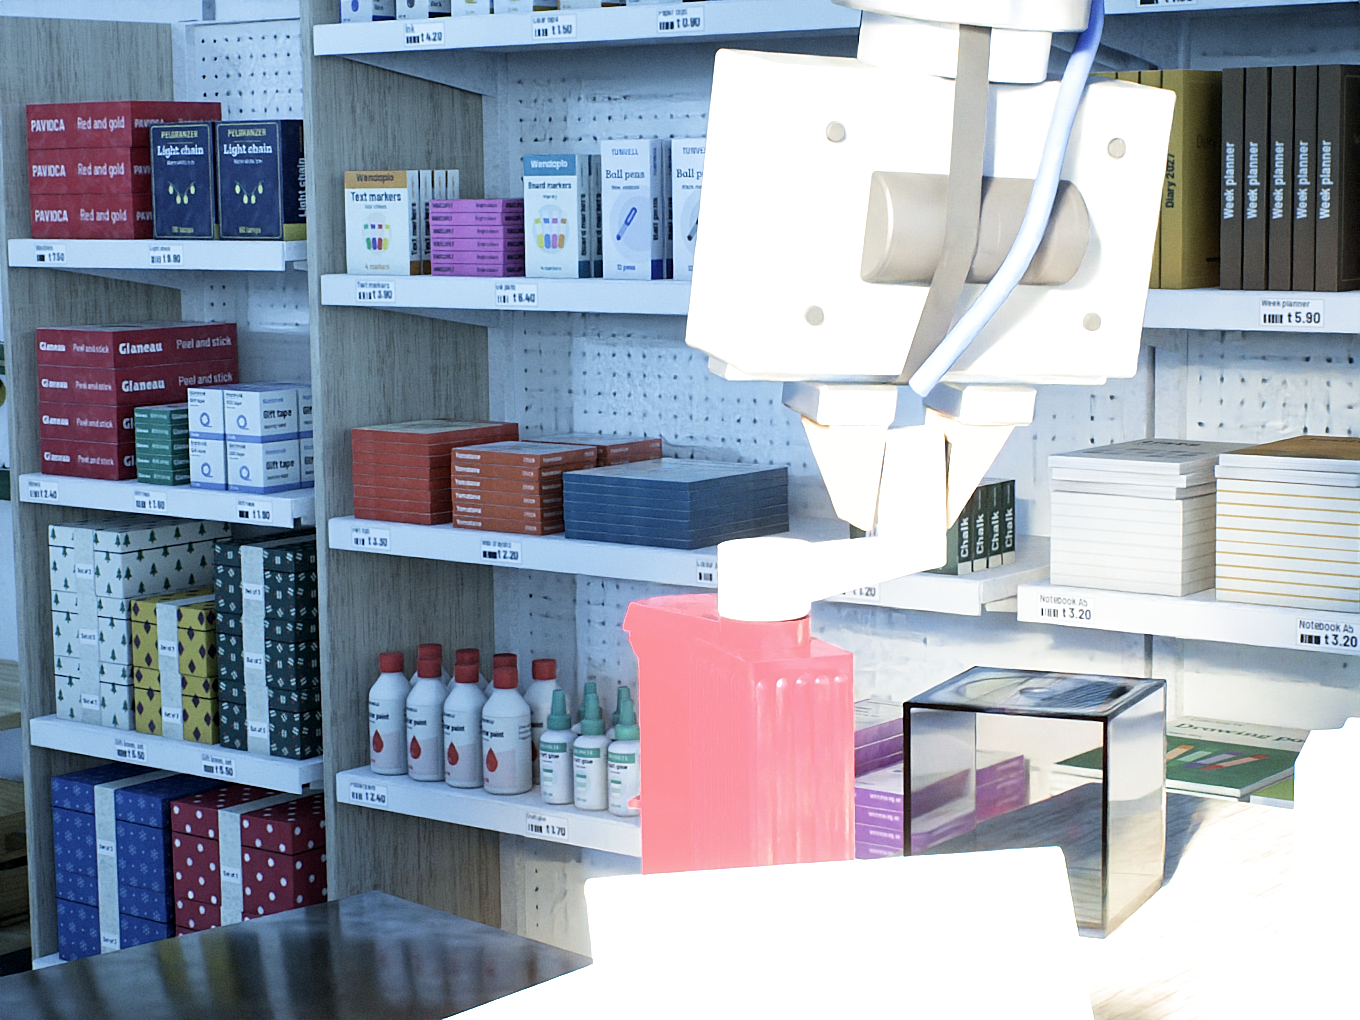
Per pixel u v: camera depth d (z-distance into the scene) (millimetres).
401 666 3374
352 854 3454
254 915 3529
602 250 3115
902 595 2836
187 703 3588
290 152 3372
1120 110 819
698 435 3408
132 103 3526
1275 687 2956
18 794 4251
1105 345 839
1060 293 827
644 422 3460
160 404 3666
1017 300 821
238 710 3527
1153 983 901
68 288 3784
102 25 3799
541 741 3202
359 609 3433
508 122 3545
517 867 3663
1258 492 2592
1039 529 3117
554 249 3104
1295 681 2940
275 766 3460
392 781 3343
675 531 3041
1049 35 801
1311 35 2847
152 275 3869
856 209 789
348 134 3360
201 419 3504
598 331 3490
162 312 3922
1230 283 2594
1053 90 807
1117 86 822
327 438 3368
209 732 3568
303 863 3491
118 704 3676
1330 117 2510
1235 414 2949
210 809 3561
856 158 784
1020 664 3153
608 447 3252
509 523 3194
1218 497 2618
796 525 3233
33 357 3745
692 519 3032
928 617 3225
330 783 3419
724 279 796
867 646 3284
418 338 3484
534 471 3160
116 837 3685
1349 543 2541
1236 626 2602
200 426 3506
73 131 3596
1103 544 2703
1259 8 2763
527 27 3066
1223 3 2539
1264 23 2878
